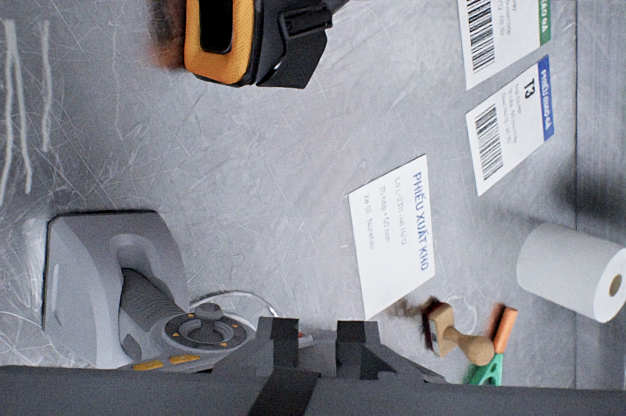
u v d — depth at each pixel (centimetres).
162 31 42.1
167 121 44.2
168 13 42.1
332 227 57.3
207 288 50.5
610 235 82.6
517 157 72.5
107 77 40.7
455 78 62.1
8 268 40.2
